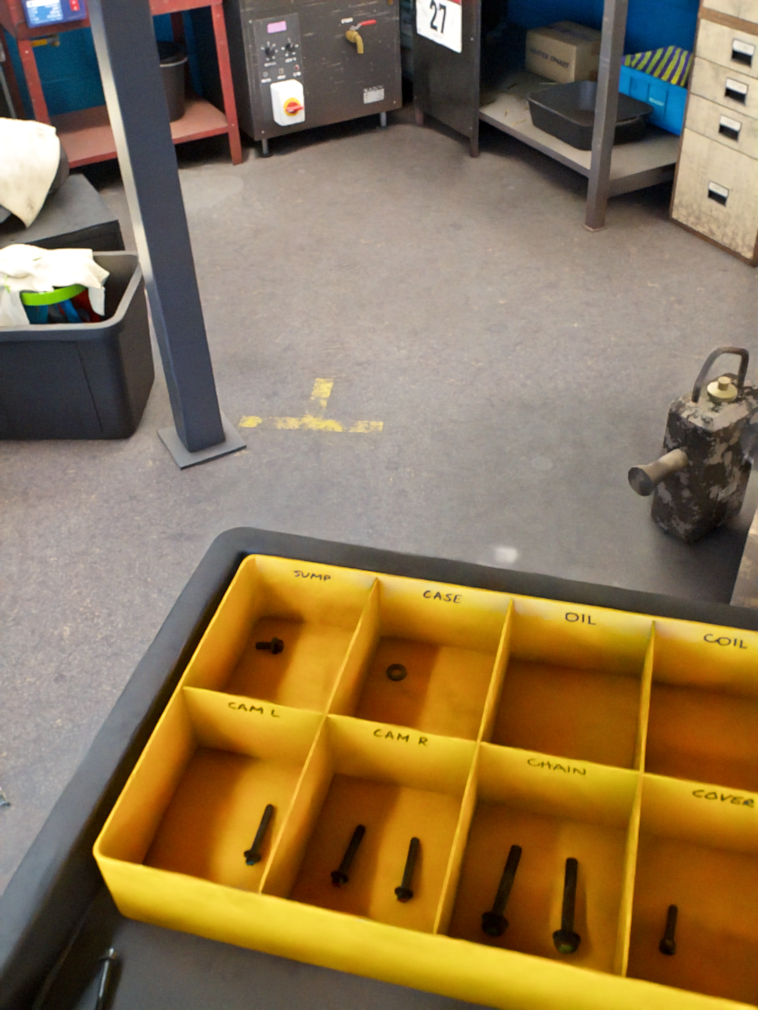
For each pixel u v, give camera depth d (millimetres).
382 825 678
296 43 3804
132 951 621
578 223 3488
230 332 3018
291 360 2885
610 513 2331
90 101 4353
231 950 620
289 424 2648
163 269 2230
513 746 722
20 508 2429
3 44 3841
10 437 2629
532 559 2225
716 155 3173
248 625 806
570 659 769
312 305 3122
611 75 3102
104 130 3920
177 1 3545
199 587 792
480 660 784
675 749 714
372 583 771
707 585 2143
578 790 651
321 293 3178
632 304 3052
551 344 2896
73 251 2645
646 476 2047
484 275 3226
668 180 3477
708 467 2091
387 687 767
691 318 2977
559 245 3366
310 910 563
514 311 3046
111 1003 597
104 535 2342
